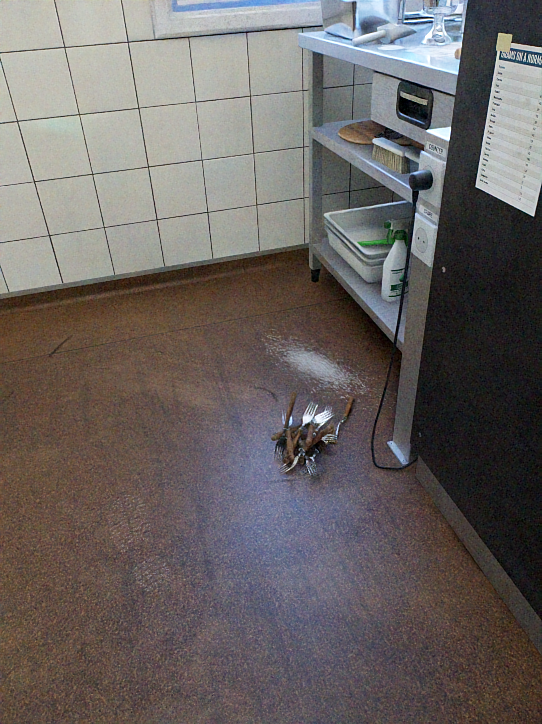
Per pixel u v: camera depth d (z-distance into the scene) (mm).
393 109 1397
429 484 1374
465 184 971
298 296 2241
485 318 993
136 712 1015
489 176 905
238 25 1912
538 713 983
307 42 1802
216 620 1150
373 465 1479
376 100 1471
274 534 1316
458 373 1115
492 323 977
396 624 1125
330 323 2064
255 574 1232
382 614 1144
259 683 1046
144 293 2324
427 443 1305
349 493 1406
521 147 824
